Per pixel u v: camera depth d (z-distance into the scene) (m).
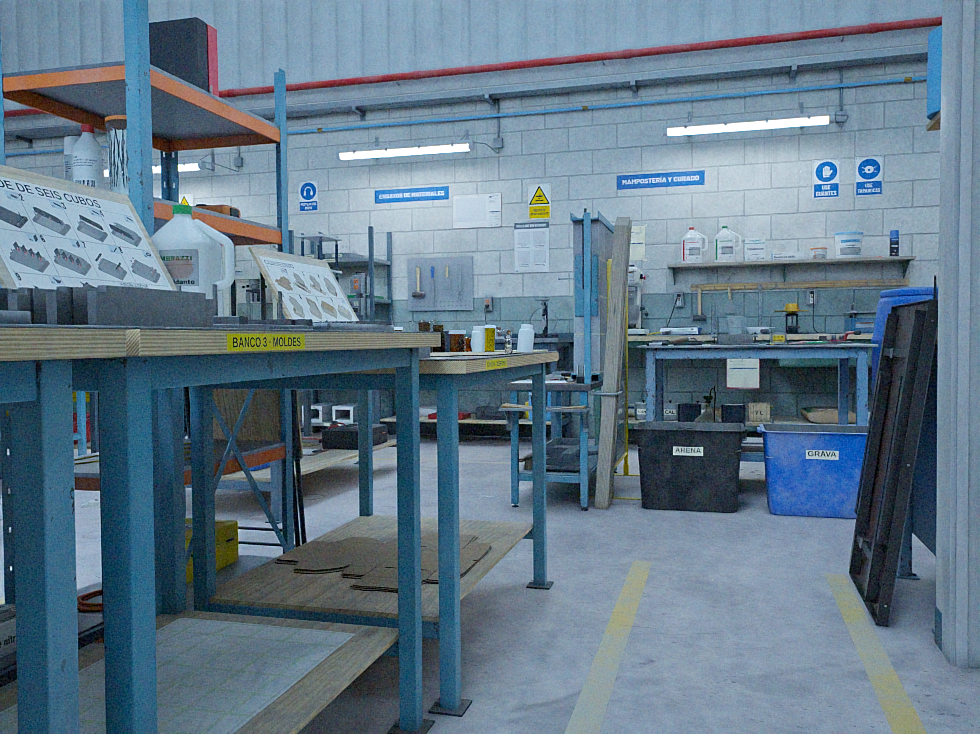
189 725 1.386
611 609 2.613
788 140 6.540
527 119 7.089
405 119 7.382
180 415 1.966
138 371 0.944
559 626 2.462
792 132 6.530
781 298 6.593
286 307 2.314
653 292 6.857
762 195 6.605
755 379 6.032
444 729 1.821
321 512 4.126
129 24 2.013
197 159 7.957
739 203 6.653
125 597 0.938
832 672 2.116
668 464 4.079
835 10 6.490
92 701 1.485
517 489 4.195
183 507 1.977
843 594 2.750
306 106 7.427
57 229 1.566
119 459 0.934
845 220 6.450
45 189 1.599
